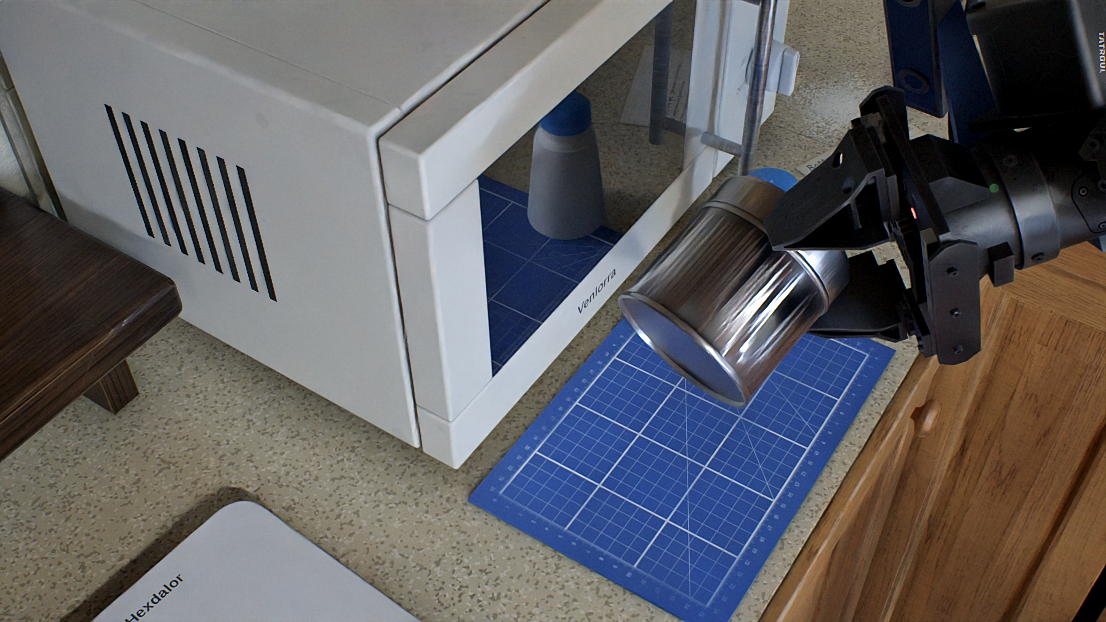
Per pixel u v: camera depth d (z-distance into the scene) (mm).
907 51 611
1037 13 481
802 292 534
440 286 645
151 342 861
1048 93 494
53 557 734
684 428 797
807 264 531
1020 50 496
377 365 732
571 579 720
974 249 483
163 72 663
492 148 633
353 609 687
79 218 849
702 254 534
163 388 830
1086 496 1133
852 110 1049
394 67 629
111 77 700
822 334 589
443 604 709
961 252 483
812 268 533
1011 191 511
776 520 744
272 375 838
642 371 833
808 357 840
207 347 857
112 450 792
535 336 780
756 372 535
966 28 577
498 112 624
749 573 718
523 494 760
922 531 1313
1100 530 1150
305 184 651
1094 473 1110
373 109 603
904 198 539
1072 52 476
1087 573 1196
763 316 527
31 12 706
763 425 798
